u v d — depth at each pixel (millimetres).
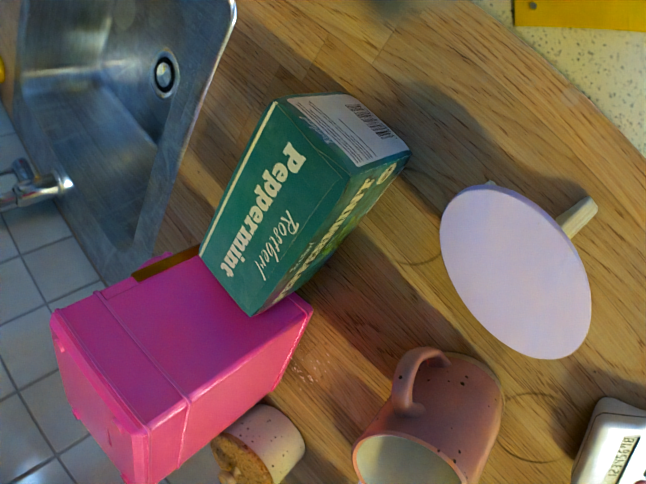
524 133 206
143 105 686
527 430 260
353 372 346
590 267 205
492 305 193
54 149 597
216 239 272
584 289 162
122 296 283
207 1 303
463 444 205
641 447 190
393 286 293
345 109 236
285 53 281
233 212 252
